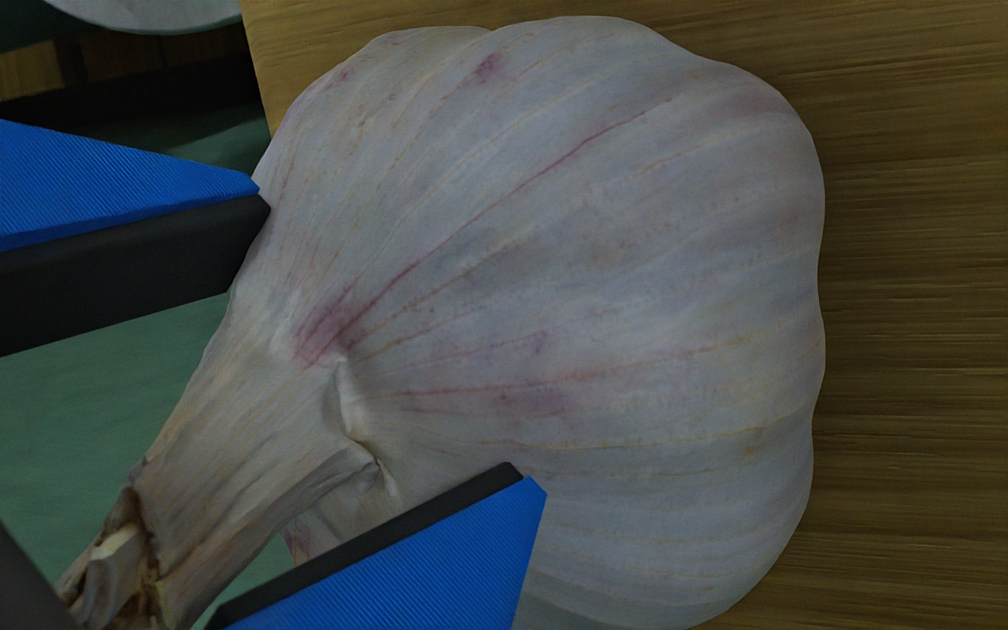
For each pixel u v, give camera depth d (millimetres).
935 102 123
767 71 132
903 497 138
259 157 840
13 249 96
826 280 135
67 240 99
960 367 130
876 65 125
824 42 127
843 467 141
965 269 127
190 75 1403
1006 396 128
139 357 446
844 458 140
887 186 128
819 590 147
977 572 136
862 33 125
